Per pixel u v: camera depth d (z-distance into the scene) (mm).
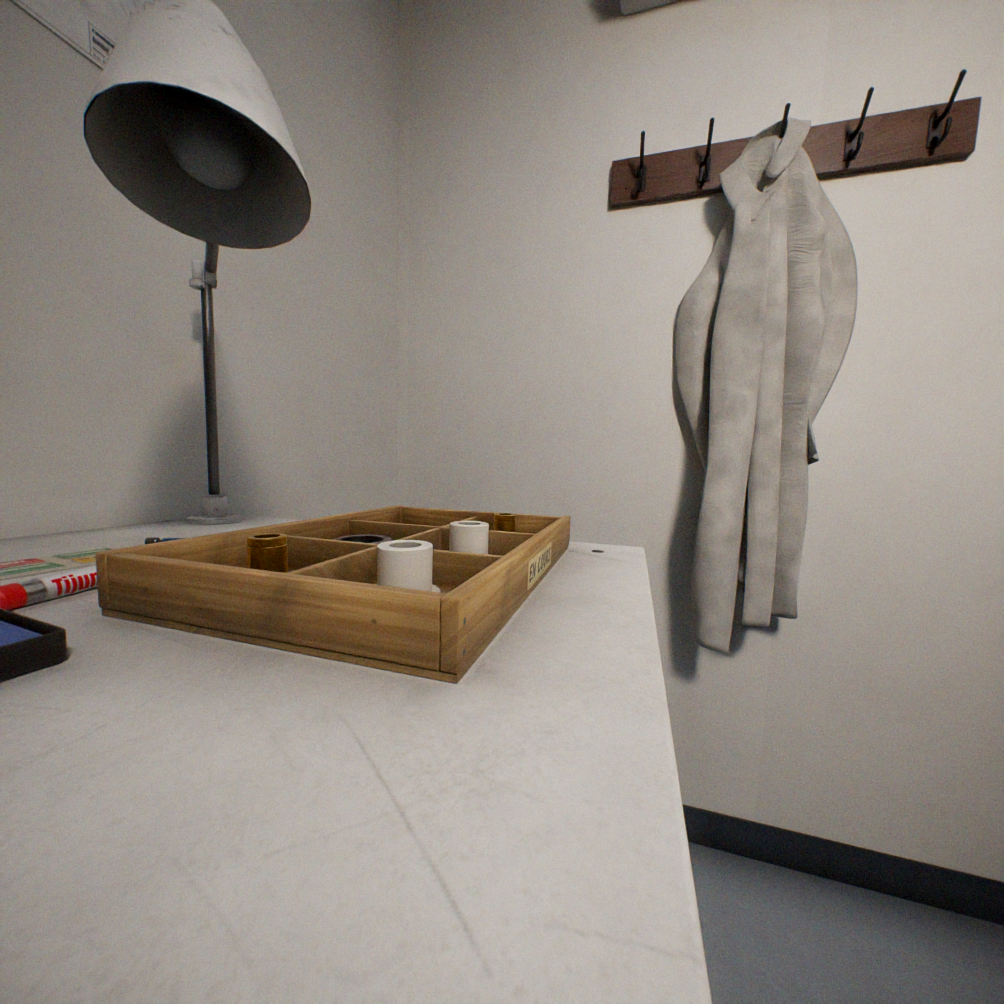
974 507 872
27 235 481
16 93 466
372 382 1121
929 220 855
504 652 221
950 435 874
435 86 1129
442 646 187
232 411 737
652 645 235
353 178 1005
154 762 135
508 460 1157
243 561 337
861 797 976
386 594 193
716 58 939
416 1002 77
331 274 952
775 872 1020
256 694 175
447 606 184
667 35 962
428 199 1162
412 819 116
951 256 850
